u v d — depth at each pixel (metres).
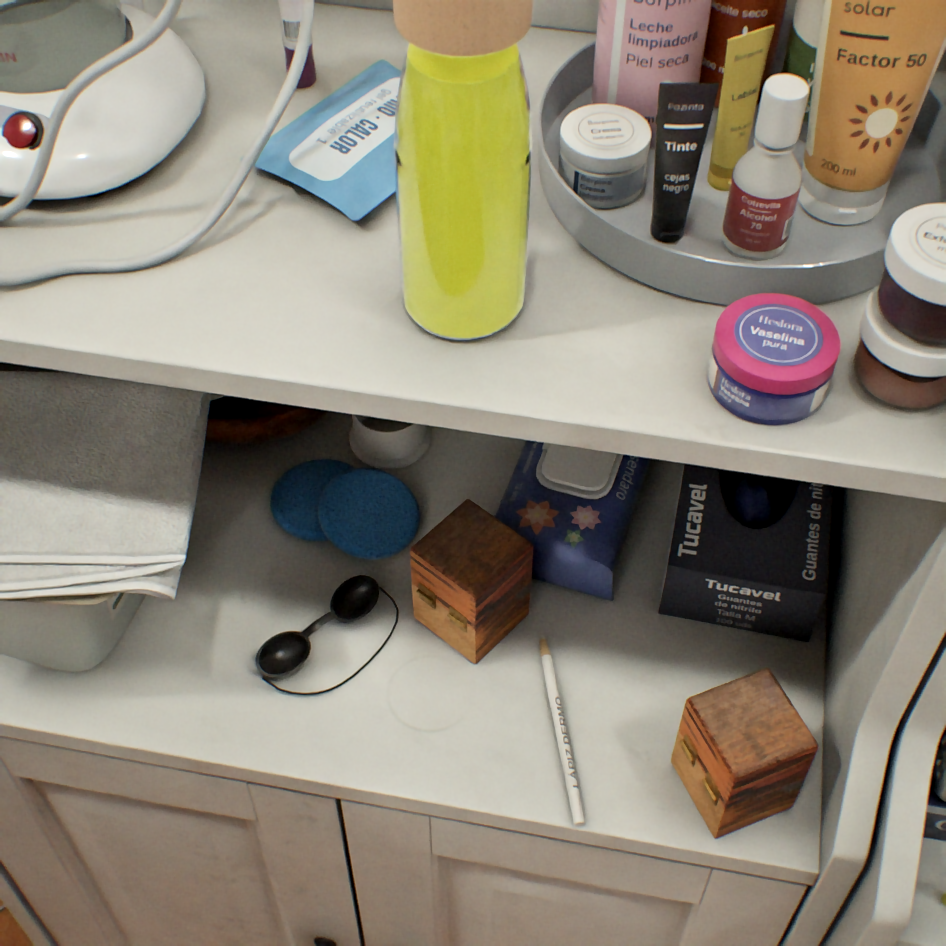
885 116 0.689
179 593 0.994
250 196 0.759
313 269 0.720
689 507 0.969
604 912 0.981
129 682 0.945
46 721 0.925
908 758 0.805
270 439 1.060
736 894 0.909
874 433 0.646
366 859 0.988
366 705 0.934
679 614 0.978
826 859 0.844
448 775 0.900
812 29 0.731
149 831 1.033
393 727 0.923
